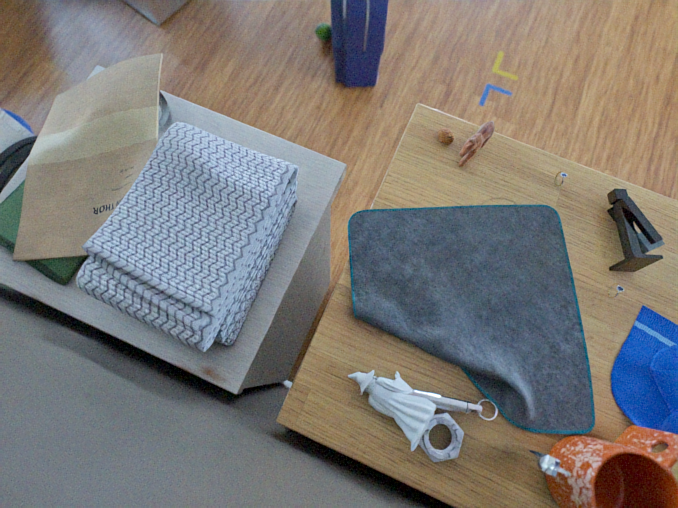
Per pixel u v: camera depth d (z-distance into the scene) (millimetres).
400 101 1601
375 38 1368
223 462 305
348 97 1602
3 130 1093
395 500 431
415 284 506
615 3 1763
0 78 1597
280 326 721
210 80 1614
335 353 488
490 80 1638
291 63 1644
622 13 1748
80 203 580
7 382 271
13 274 569
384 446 459
